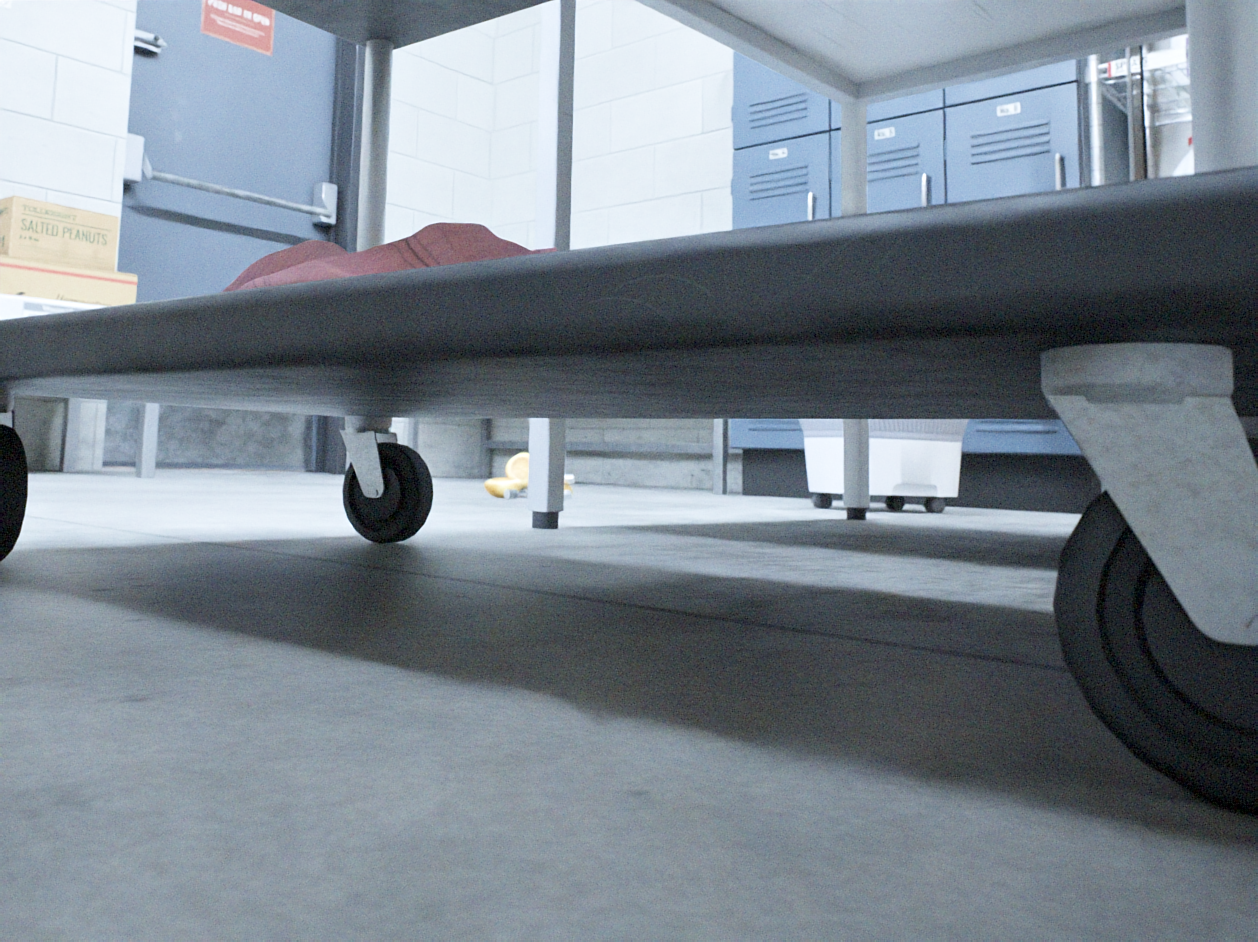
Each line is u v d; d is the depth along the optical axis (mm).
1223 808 266
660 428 3780
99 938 175
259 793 252
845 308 295
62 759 274
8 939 174
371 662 415
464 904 193
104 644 434
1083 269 258
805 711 357
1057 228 262
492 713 339
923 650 488
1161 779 290
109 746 287
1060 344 291
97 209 3293
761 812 251
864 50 1709
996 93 2625
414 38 1070
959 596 710
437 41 4348
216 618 510
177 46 3762
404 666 410
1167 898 207
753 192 3074
